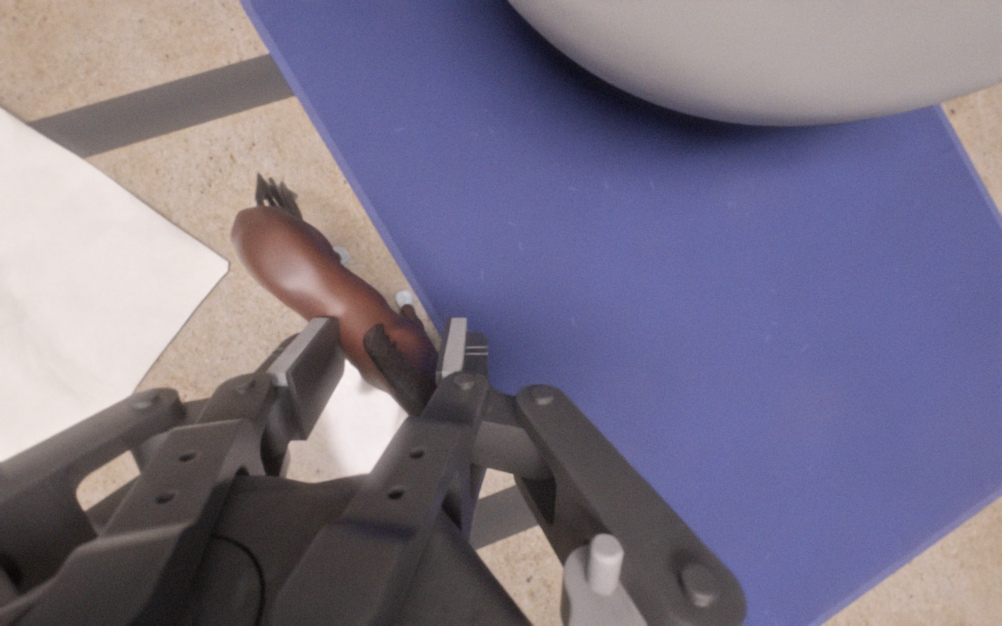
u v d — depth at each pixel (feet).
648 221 0.765
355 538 0.186
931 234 0.811
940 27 0.317
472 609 0.186
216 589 0.192
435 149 0.735
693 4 0.348
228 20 0.721
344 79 0.724
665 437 0.761
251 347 0.716
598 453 0.271
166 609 0.171
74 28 0.701
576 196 0.755
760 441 0.776
